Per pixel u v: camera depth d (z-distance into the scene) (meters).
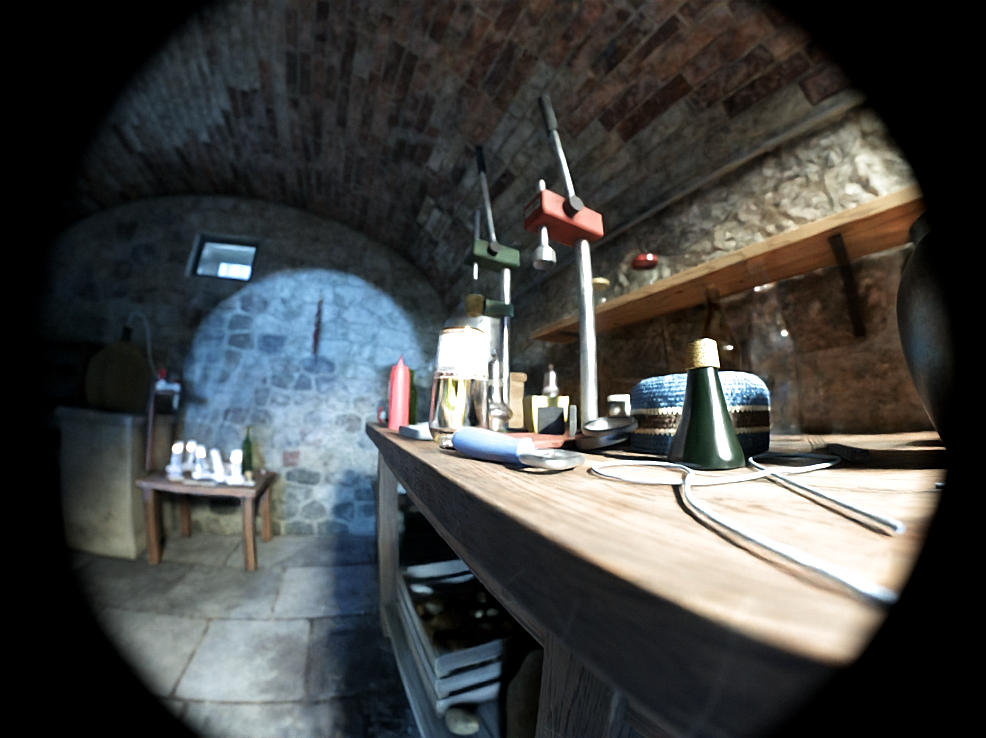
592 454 0.349
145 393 1.248
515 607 0.221
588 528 0.112
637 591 0.070
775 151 0.466
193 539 1.351
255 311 1.803
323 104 1.151
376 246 2.245
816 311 0.426
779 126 0.446
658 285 0.610
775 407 0.495
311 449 1.879
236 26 0.682
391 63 0.935
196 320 1.608
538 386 1.291
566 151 0.996
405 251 2.251
